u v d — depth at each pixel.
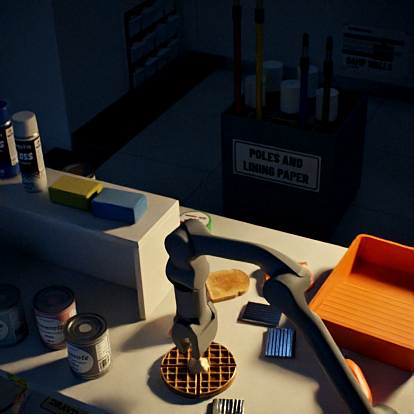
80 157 4.194
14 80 4.180
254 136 3.296
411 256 1.951
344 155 3.312
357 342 1.724
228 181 3.496
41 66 4.030
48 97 4.126
